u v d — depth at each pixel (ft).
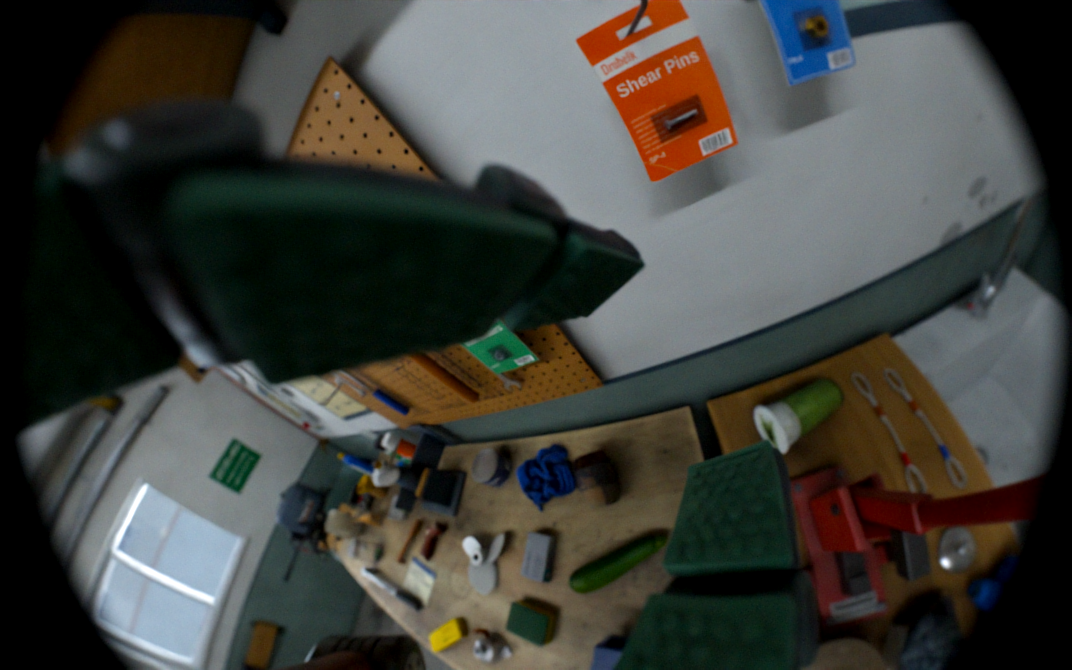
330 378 2.002
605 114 0.569
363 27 0.367
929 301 0.549
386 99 0.559
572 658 0.743
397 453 2.673
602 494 1.267
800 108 0.380
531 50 0.458
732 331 1.072
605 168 0.686
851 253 0.626
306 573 3.638
